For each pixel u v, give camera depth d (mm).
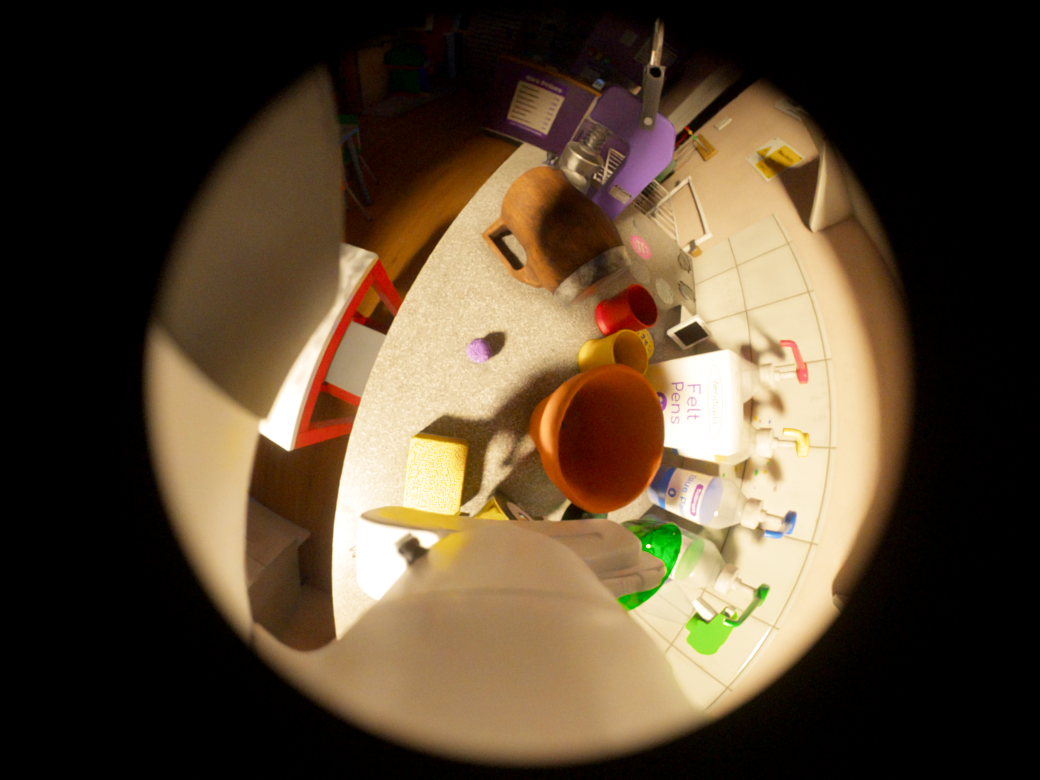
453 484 207
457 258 263
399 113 1013
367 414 209
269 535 435
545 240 205
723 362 195
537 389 285
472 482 242
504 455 260
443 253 257
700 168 476
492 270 279
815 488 127
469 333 260
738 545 203
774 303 258
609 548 97
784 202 197
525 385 279
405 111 1049
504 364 272
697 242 466
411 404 228
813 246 158
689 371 241
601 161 244
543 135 1268
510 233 296
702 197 477
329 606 549
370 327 841
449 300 255
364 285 335
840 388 126
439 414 238
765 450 183
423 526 91
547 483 276
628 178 246
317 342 274
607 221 194
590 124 1049
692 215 525
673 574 209
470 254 270
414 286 240
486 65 1222
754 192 276
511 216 225
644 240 422
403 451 219
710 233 416
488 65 1220
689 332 356
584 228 187
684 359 250
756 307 299
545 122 1129
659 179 645
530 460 271
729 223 376
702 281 457
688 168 545
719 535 244
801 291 198
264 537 403
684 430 237
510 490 257
